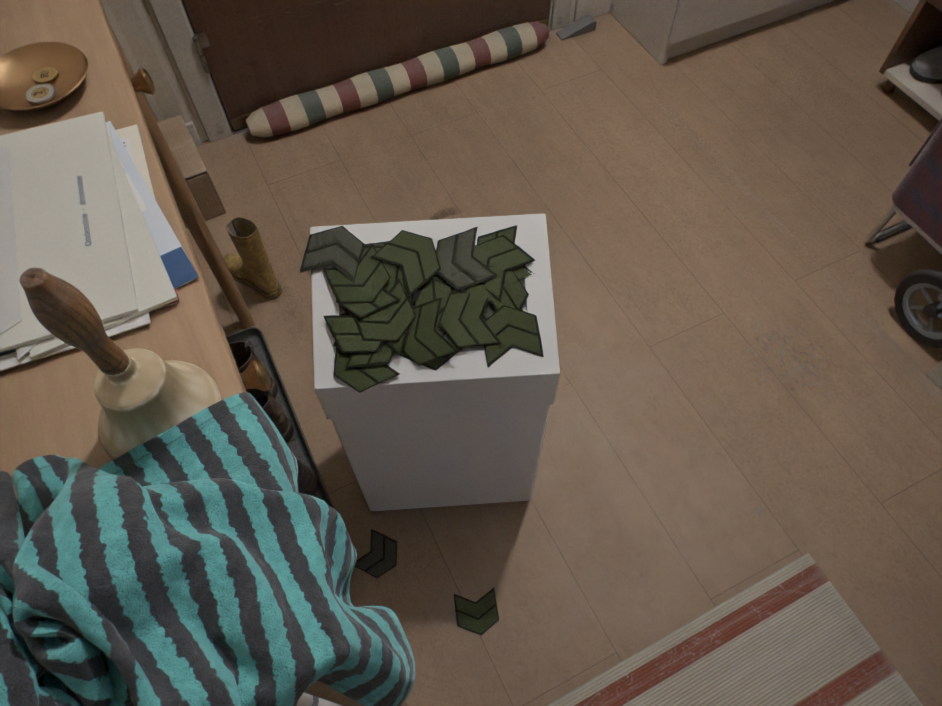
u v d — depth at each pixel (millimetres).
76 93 649
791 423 1368
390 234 894
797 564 1225
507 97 1859
